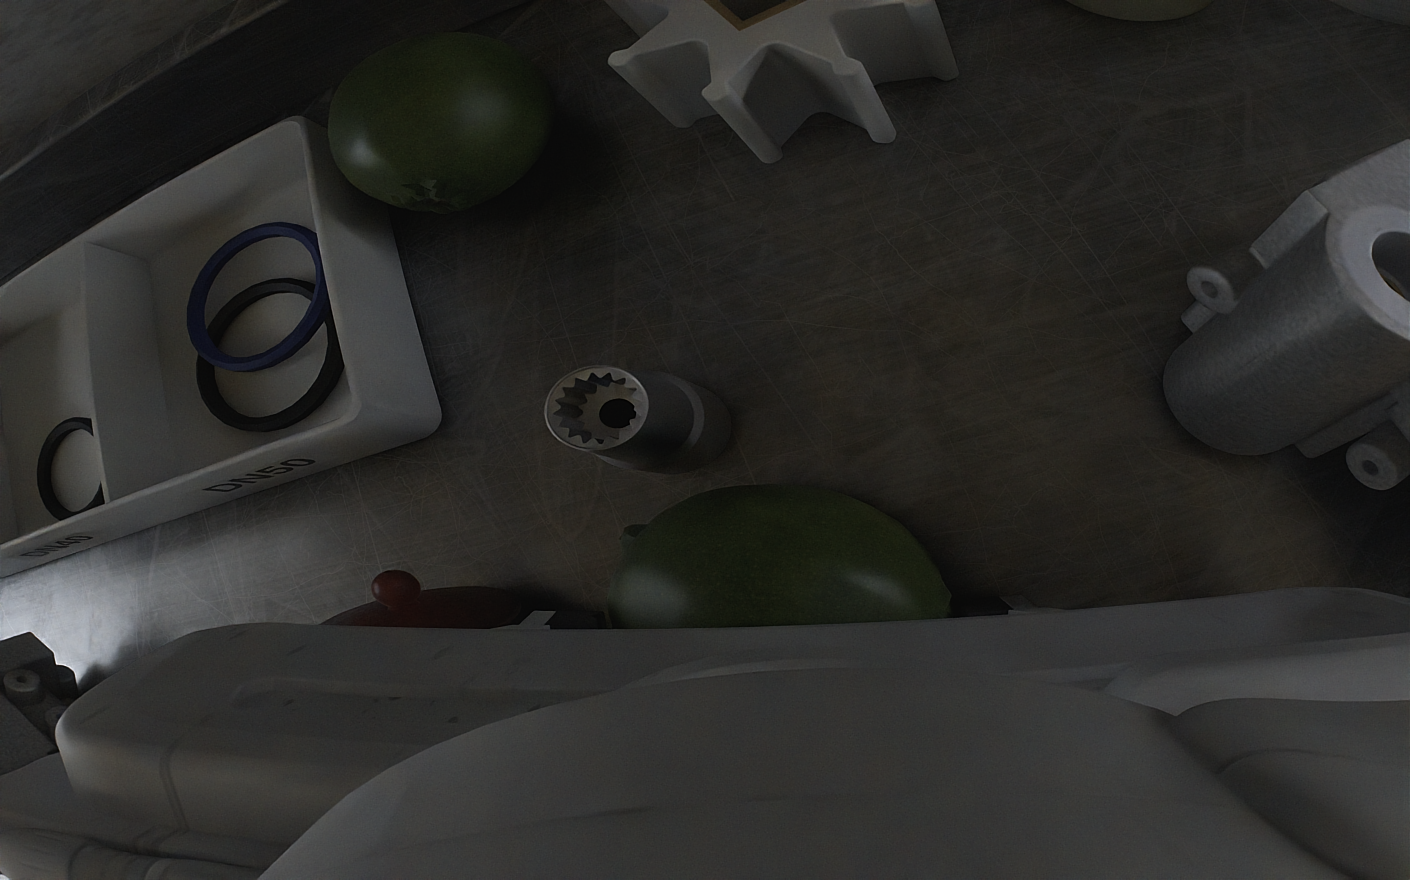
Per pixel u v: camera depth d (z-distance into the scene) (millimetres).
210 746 96
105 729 98
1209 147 223
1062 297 230
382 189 251
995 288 236
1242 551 206
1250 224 217
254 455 250
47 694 274
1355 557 196
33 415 344
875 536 190
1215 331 178
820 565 181
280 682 127
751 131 238
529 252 279
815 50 212
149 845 86
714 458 250
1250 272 169
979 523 227
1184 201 223
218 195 302
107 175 328
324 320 290
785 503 195
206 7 314
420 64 233
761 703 53
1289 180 215
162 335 322
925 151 247
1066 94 237
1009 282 235
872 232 248
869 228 249
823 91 238
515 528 265
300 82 311
